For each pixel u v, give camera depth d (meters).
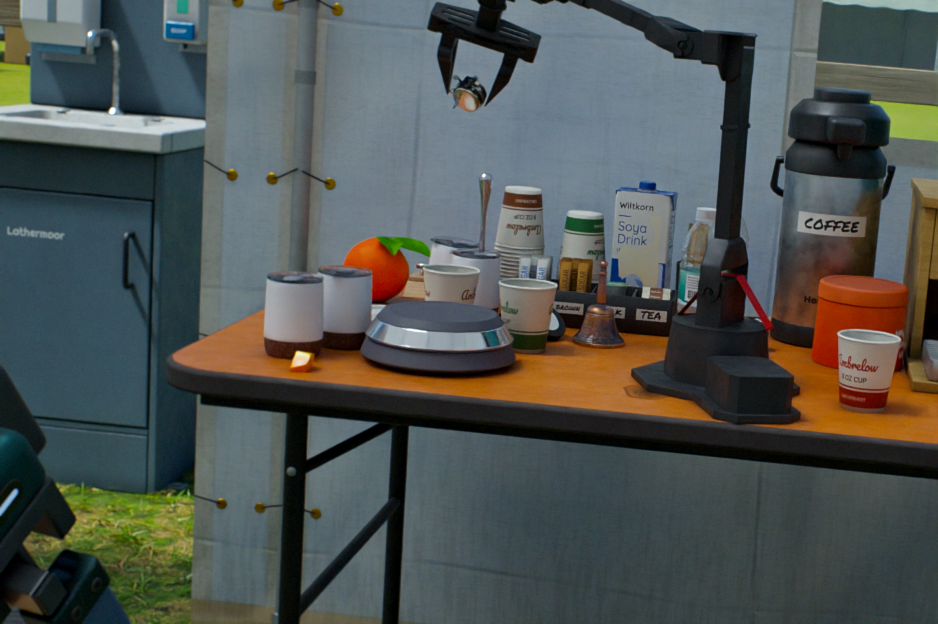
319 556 2.833
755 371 1.913
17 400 0.451
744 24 2.618
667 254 2.517
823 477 2.736
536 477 2.777
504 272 2.521
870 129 2.324
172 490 3.853
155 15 4.005
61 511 0.440
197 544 2.846
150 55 4.023
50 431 3.792
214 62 2.698
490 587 2.817
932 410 2.036
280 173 2.720
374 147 2.701
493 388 1.953
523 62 2.659
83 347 3.748
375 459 2.794
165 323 3.759
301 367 1.950
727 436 1.878
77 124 3.638
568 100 2.663
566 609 2.813
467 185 2.700
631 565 2.790
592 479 2.770
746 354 2.011
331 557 2.831
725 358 1.974
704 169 2.663
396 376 1.973
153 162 3.663
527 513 2.789
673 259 2.694
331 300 2.081
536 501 2.784
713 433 1.879
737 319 2.071
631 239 2.517
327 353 2.068
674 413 1.904
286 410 1.978
